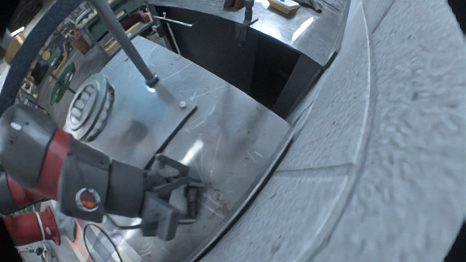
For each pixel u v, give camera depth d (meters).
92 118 0.170
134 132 0.286
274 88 1.382
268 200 0.164
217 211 0.247
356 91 0.105
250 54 0.655
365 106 0.080
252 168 0.274
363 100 0.085
